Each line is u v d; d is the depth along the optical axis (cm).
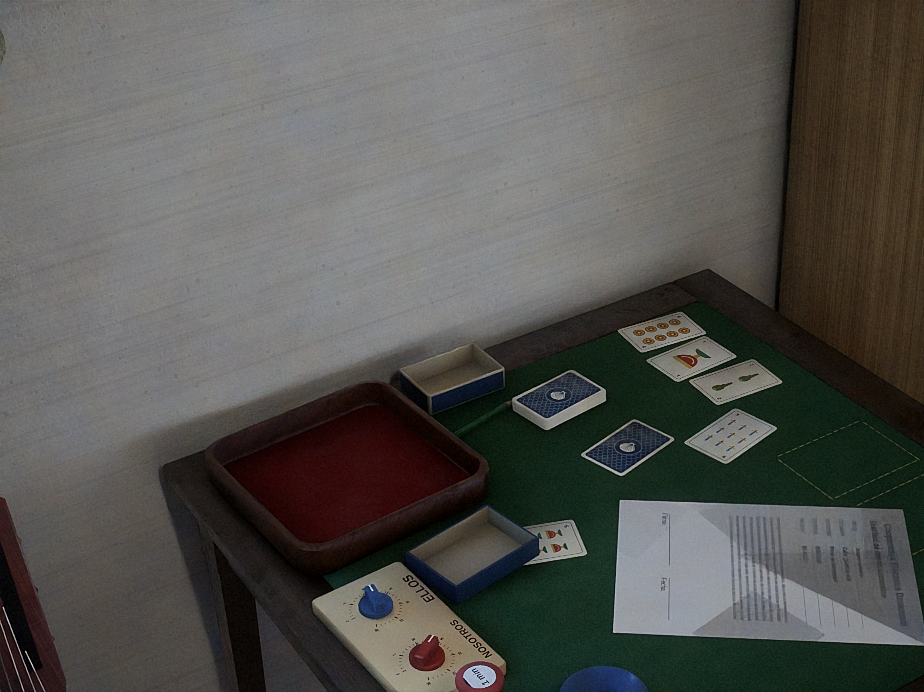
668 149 207.1
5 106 158.3
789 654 153.6
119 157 167.2
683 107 205.3
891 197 201.1
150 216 172.1
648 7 195.2
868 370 194.2
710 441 183.2
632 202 207.9
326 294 188.8
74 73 160.6
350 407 189.7
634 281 214.3
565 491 176.6
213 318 182.0
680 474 178.3
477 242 197.3
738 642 155.3
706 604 160.0
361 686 152.3
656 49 198.8
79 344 174.4
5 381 171.6
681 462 180.2
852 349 216.8
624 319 206.4
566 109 195.5
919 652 153.1
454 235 194.9
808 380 192.9
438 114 185.9
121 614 193.6
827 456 180.0
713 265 220.9
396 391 187.6
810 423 185.5
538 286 205.7
